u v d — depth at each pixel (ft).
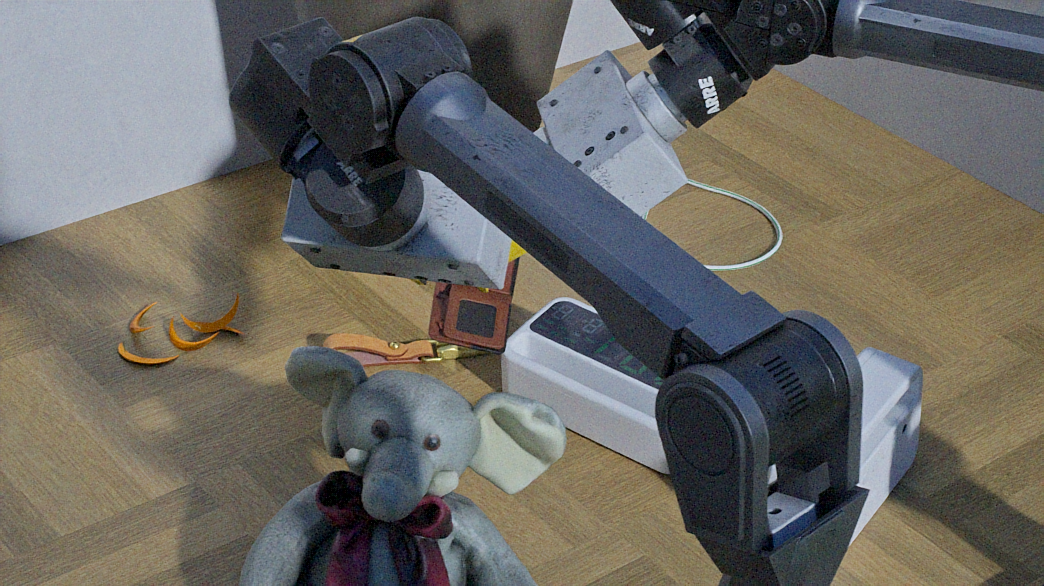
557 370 5.361
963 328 5.793
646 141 4.280
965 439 5.332
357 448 4.360
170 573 4.728
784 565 2.991
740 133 6.754
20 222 5.935
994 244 6.207
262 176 6.352
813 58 7.006
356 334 5.488
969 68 4.084
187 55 6.037
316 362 4.373
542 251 3.162
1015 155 6.397
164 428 5.207
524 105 5.636
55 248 5.929
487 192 3.213
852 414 3.038
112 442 5.146
